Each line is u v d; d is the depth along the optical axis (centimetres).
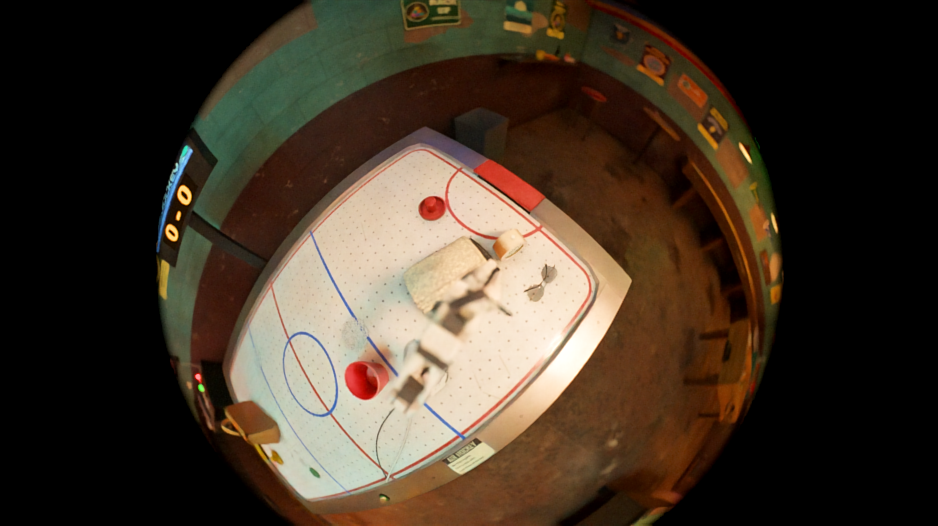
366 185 68.8
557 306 52.0
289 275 56.4
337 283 55.2
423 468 34.0
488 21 55.2
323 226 63.0
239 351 42.3
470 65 92.7
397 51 55.2
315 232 62.3
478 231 60.1
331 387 43.6
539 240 58.9
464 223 61.1
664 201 167.7
